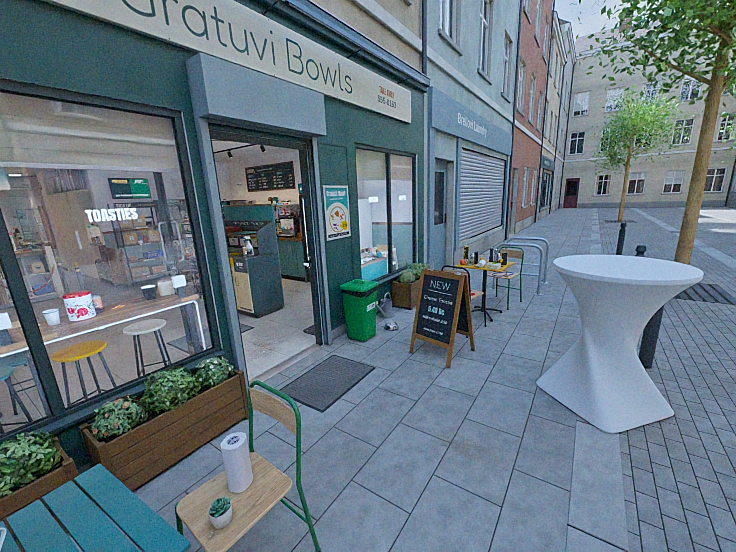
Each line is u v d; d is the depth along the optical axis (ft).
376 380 9.755
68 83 5.677
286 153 22.845
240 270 14.911
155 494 6.209
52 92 5.570
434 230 21.143
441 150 19.387
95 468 3.903
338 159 11.814
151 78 6.706
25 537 3.104
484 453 6.852
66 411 6.212
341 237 12.395
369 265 15.051
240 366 9.042
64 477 5.310
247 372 10.532
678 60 13.814
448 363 10.230
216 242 8.172
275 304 16.124
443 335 10.428
